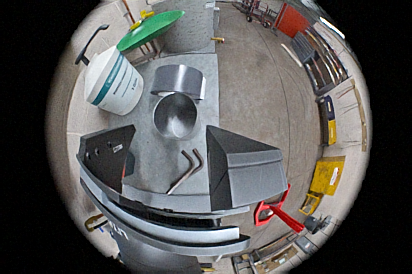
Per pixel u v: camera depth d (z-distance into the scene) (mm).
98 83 100
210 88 294
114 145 75
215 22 522
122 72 168
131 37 226
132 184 259
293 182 1065
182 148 275
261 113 1170
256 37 1343
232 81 1209
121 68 158
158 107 183
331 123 691
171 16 224
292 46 1343
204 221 52
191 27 478
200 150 275
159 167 269
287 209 996
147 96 291
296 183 1060
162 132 187
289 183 1066
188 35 555
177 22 396
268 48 1311
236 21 1419
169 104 212
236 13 1527
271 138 1139
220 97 1184
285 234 764
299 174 1077
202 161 262
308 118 1176
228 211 58
